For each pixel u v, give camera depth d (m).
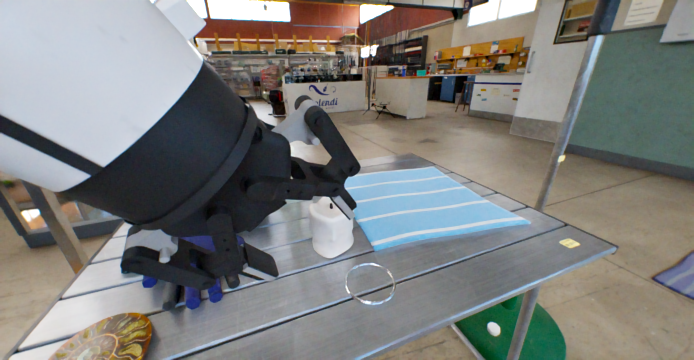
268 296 0.309
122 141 0.071
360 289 0.315
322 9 13.575
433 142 3.547
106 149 0.070
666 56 2.155
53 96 0.059
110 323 0.266
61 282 1.246
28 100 0.057
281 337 0.260
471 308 0.286
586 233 0.409
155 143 0.077
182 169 0.085
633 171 2.356
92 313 0.294
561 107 3.161
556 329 0.889
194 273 0.150
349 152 0.151
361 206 0.504
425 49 9.537
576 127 2.833
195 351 0.252
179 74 0.081
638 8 2.262
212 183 0.093
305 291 0.315
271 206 0.148
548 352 0.815
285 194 0.140
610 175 2.284
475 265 0.348
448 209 0.486
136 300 0.309
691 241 1.398
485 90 5.201
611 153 2.582
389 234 0.413
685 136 2.124
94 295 0.318
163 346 0.255
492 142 3.457
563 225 0.435
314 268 0.358
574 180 2.205
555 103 3.214
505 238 0.403
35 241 1.508
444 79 8.096
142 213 0.089
